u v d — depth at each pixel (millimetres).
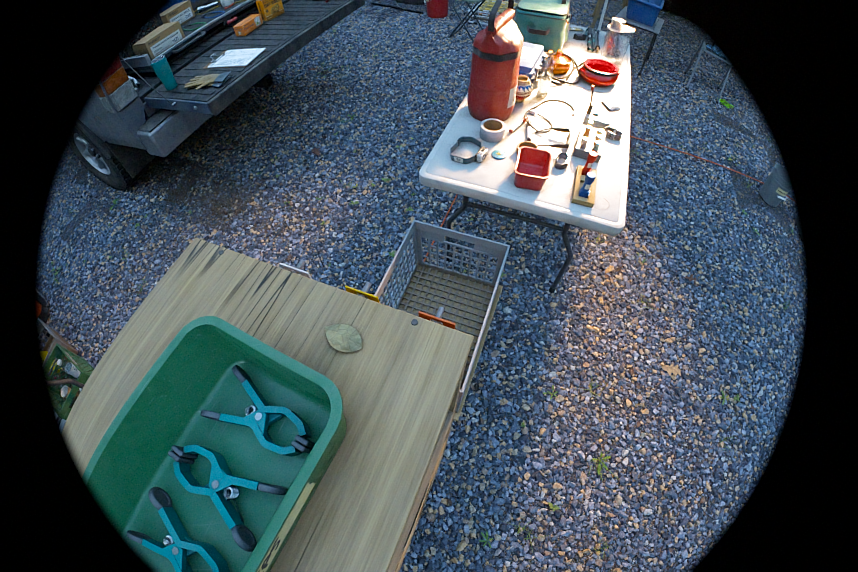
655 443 1387
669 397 1493
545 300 1791
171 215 2260
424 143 2516
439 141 1341
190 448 291
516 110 1443
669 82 3010
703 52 3554
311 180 2352
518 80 1389
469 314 1428
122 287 1960
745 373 1514
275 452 309
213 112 1527
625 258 1907
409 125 2646
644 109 2727
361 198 2247
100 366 362
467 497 1335
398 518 281
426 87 2960
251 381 339
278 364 280
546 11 1565
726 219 2049
